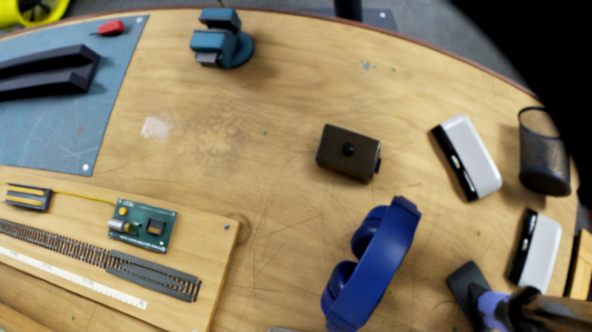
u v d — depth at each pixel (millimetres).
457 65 336
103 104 577
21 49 645
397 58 377
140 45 535
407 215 288
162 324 567
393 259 283
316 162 441
